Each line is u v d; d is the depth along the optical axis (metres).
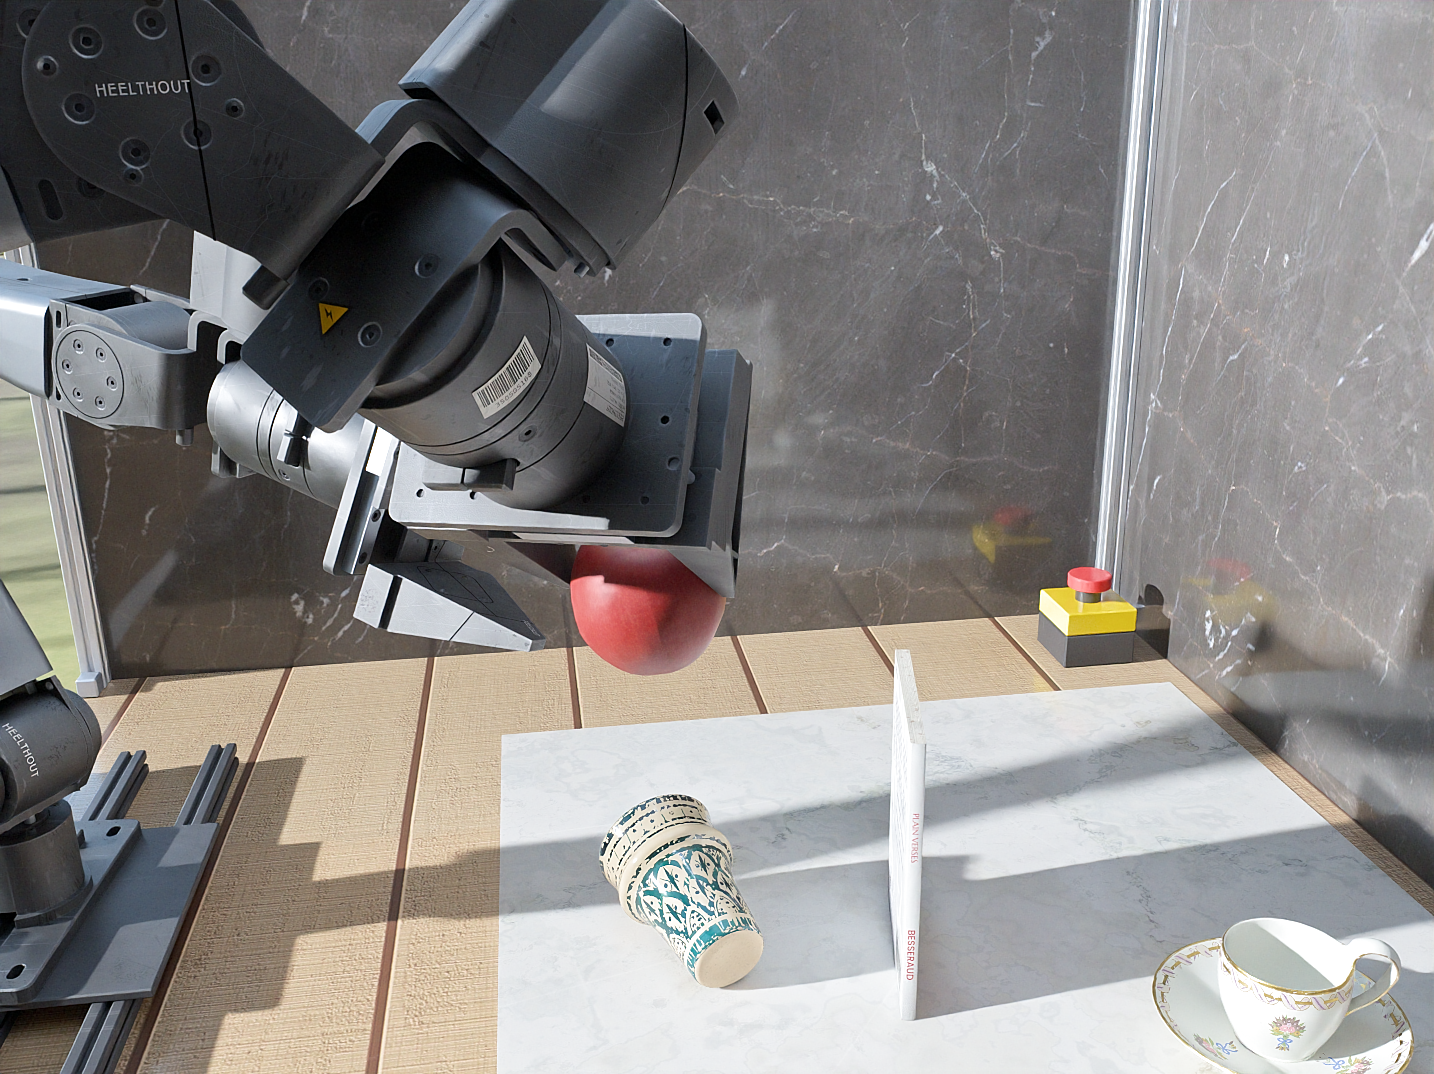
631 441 0.421
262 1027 0.772
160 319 0.649
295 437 0.593
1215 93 1.102
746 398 0.454
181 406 0.627
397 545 0.618
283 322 0.346
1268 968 0.757
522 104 0.335
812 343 1.239
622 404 0.417
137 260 1.131
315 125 0.308
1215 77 1.101
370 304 0.338
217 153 0.302
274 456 0.607
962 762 1.063
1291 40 0.990
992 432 1.293
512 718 1.153
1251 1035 0.715
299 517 1.221
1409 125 0.865
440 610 0.566
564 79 0.335
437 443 0.368
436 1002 0.791
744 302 1.218
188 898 0.853
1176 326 1.194
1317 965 0.742
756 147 1.176
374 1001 0.793
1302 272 0.995
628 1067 0.735
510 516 0.428
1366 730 0.951
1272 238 1.032
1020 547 1.336
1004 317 1.258
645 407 0.423
